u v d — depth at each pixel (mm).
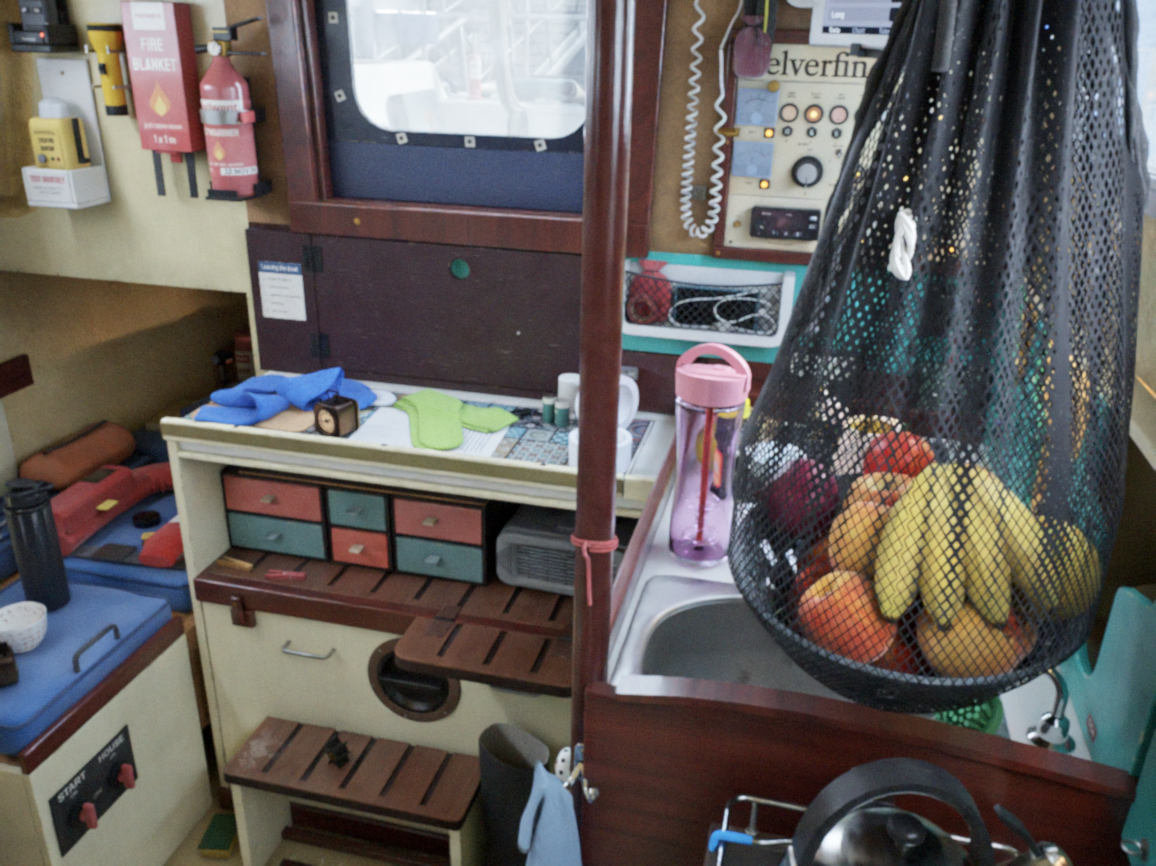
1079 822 816
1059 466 609
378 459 1593
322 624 1768
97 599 1820
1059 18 507
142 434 2535
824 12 1272
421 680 1757
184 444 1700
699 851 928
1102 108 539
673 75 1575
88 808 1587
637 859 951
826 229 636
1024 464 606
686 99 1584
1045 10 513
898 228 566
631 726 892
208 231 1888
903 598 644
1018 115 520
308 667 1816
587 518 837
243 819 1780
